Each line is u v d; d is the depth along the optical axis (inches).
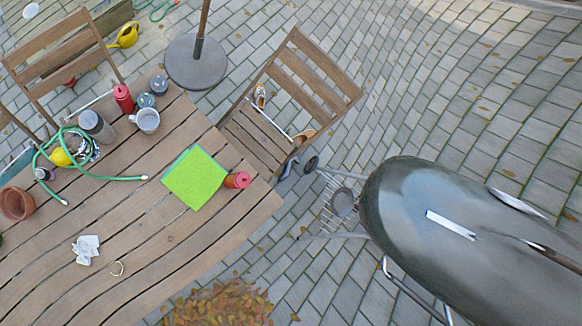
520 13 81.69
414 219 25.84
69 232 31.74
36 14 69.85
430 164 29.60
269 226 55.78
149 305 27.12
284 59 42.46
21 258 29.32
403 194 27.31
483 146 61.22
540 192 56.98
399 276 48.87
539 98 67.49
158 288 28.29
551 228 25.65
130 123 38.46
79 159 36.32
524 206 25.78
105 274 29.13
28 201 29.77
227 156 36.29
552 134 63.09
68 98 70.47
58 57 42.87
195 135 37.62
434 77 70.92
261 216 32.48
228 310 46.29
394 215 27.03
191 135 37.63
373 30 79.38
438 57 74.47
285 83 44.00
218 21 79.65
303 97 42.48
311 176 60.33
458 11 83.36
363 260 49.89
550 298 22.83
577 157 60.70
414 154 60.18
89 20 42.48
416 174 28.23
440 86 69.52
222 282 49.95
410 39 78.03
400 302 47.22
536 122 64.42
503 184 57.41
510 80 70.08
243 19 79.89
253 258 52.36
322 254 50.89
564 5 82.37
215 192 34.30
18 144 65.10
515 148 61.22
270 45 76.18
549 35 77.21
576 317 22.55
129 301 27.59
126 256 30.53
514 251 23.81
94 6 70.03
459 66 72.60
